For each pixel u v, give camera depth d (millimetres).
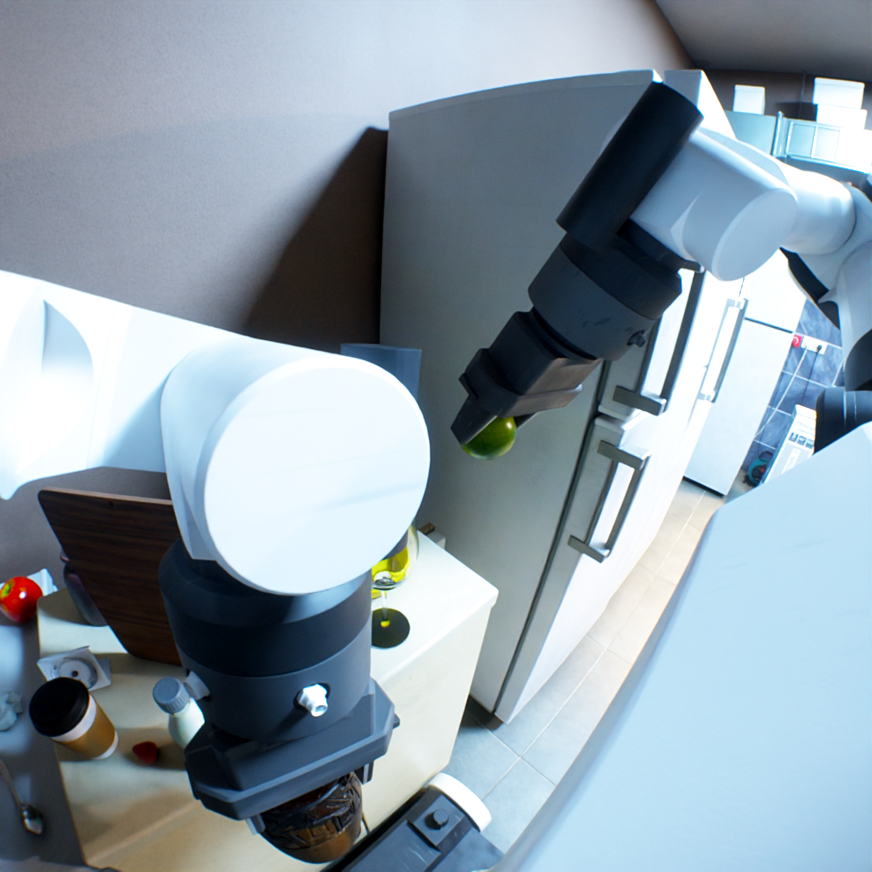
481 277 737
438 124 683
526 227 637
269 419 82
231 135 604
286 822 192
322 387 88
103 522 309
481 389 293
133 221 557
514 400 288
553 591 843
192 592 119
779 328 2026
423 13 711
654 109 154
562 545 789
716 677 53
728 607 68
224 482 78
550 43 1006
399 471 110
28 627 473
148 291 627
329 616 130
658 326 536
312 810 199
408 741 649
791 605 56
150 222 579
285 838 192
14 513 562
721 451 2449
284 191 727
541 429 746
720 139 213
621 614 1651
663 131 157
